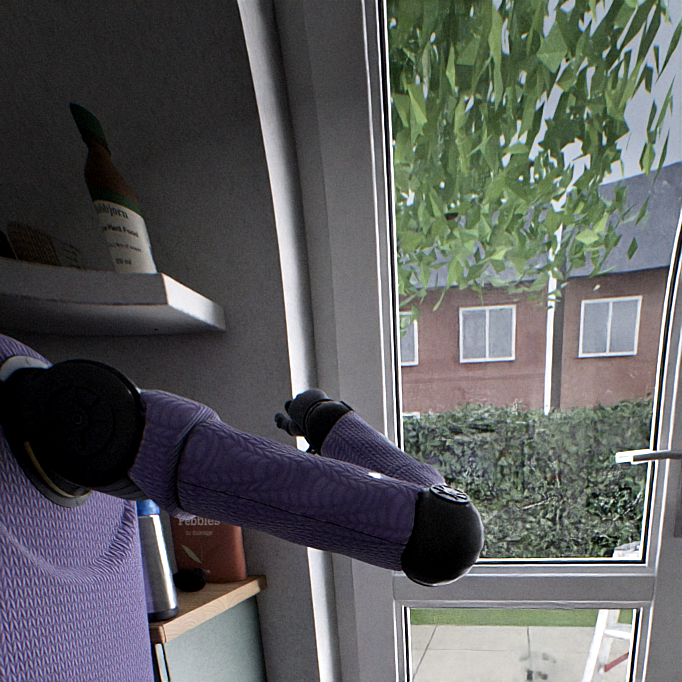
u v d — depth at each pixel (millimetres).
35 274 940
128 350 1145
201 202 1044
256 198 1028
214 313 1057
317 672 1329
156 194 1054
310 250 1179
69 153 1063
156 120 1026
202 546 1174
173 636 922
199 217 1052
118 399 483
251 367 1122
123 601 626
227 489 502
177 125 1022
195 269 1079
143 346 1138
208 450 494
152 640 893
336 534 523
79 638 547
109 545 620
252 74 989
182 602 1036
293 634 1305
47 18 1026
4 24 1039
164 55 1004
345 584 1413
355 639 1460
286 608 1286
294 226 1117
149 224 1069
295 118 1122
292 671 1338
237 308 1090
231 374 1132
